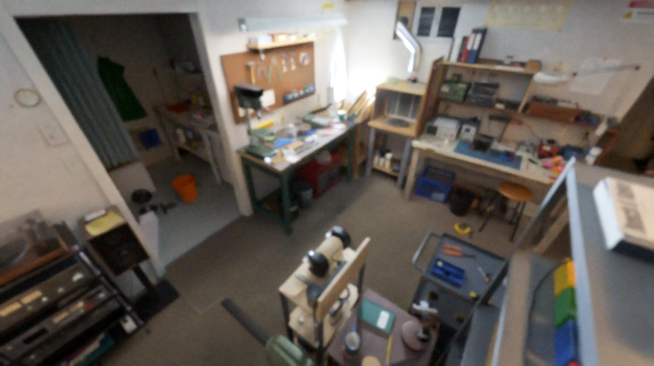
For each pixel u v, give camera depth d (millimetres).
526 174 2192
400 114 3181
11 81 1227
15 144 1307
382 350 1292
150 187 3249
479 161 2375
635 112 3757
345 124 2939
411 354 1277
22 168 1357
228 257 2436
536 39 2266
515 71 2220
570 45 2160
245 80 2243
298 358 1237
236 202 3114
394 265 2360
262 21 1768
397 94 3090
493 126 2784
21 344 1269
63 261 1362
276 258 2426
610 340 336
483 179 3112
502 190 2454
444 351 1495
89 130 2634
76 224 1635
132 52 3211
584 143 2399
